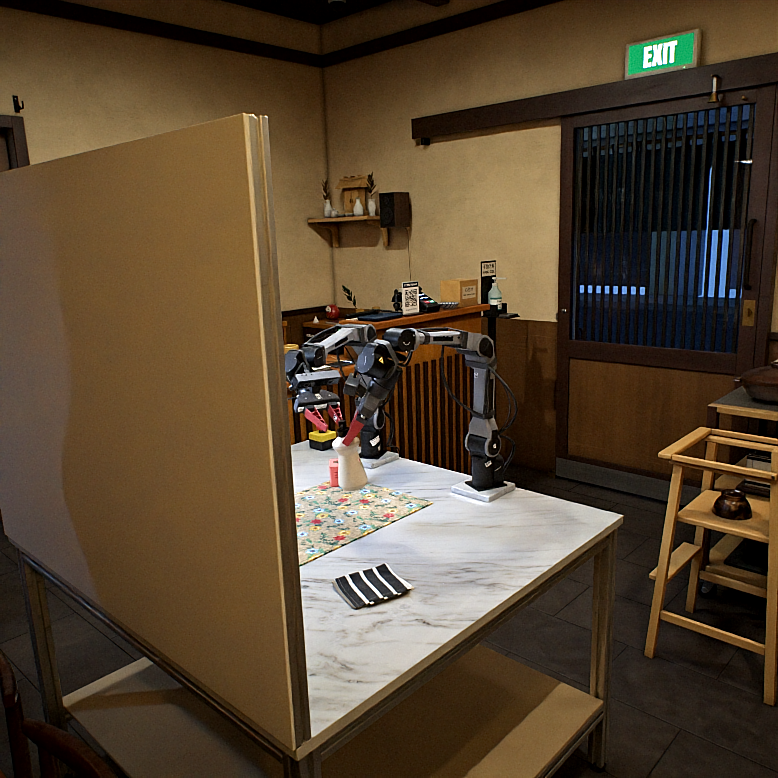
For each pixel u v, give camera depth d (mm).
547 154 3825
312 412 1732
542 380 4119
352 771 1619
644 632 2529
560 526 1693
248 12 4390
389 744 1700
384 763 1640
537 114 3738
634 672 2306
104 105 3807
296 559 943
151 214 976
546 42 3708
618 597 2773
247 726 1109
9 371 1510
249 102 4478
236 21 4336
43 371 1372
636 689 2221
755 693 2182
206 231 890
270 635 968
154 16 3949
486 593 1394
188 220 914
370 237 4862
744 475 2082
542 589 1498
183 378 1000
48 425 1409
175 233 942
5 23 3408
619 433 3800
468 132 4149
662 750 1960
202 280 918
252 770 1633
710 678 2262
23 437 1528
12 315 1433
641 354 3617
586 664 2357
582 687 2240
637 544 3226
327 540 1653
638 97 3359
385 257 4800
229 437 945
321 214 5038
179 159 902
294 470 2168
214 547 1031
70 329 1243
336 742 1068
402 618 1315
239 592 1005
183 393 1008
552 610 2697
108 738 1756
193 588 1103
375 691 1108
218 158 843
